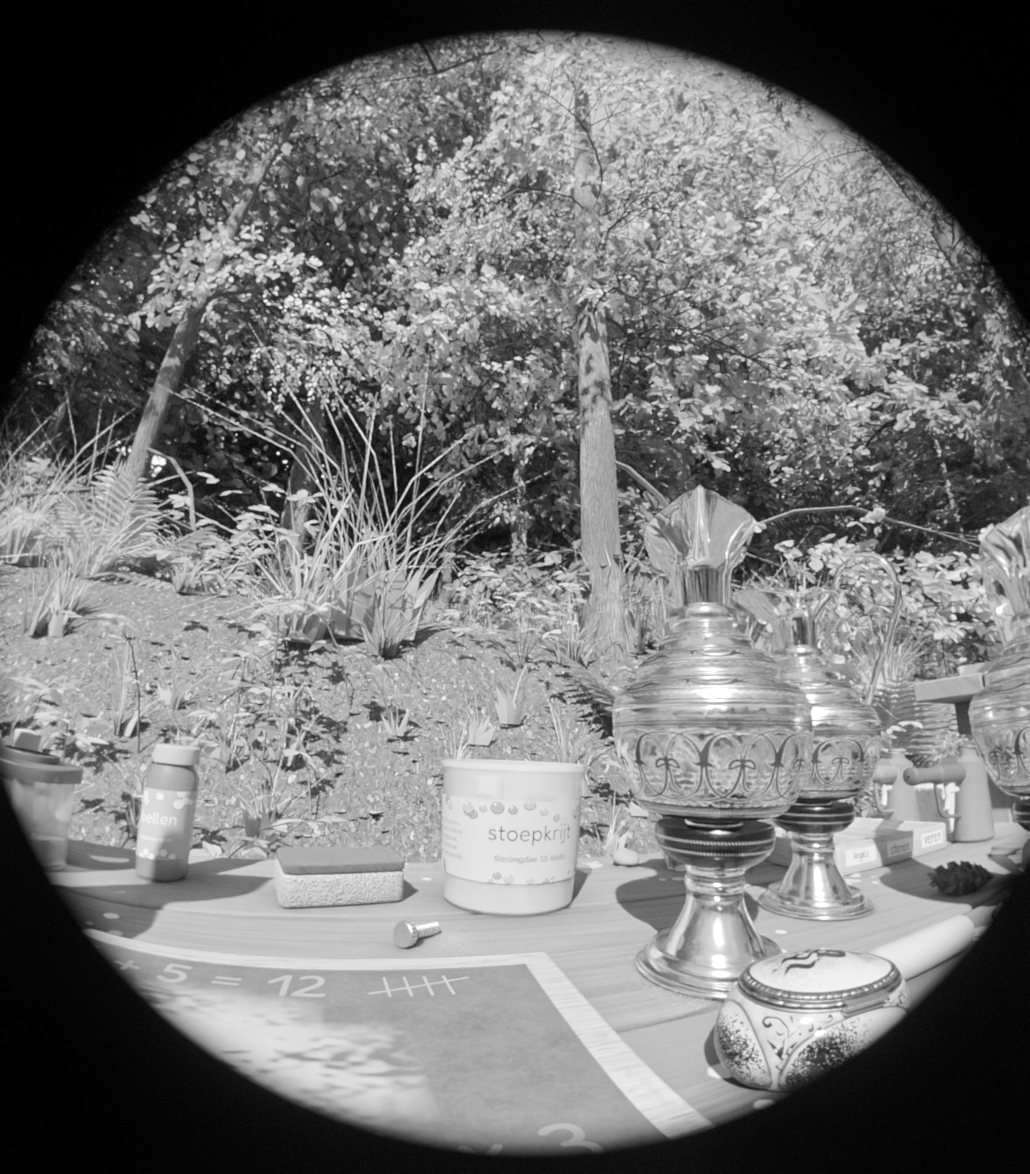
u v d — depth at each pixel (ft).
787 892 1.204
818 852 1.205
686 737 0.831
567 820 1.258
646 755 0.881
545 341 14.974
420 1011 0.612
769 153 14.490
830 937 0.966
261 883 1.241
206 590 8.270
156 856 1.111
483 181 16.393
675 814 0.866
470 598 13.438
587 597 9.840
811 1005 0.458
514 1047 0.536
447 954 0.900
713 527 1.013
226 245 11.481
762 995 0.495
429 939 0.971
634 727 0.910
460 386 16.164
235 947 0.812
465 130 17.378
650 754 0.874
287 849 1.242
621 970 0.852
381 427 16.250
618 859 1.722
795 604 1.386
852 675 10.159
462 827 1.225
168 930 0.821
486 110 16.891
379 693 6.487
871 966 0.501
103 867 1.109
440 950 0.917
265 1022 0.520
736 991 0.533
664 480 15.727
